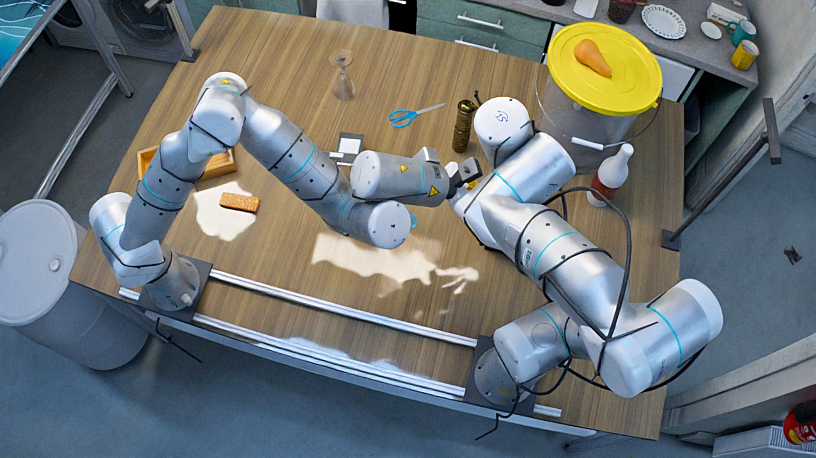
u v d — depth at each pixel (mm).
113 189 1682
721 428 1865
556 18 1894
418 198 1204
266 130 1080
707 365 2283
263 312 1535
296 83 1856
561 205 1690
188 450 2097
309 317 1534
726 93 2079
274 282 1572
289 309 1541
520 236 881
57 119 2755
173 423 2139
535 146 980
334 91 1844
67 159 2437
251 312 1534
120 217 1152
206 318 1502
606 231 1659
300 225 1644
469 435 2165
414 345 1510
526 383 1215
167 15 2431
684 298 719
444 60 1908
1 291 1589
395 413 2197
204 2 2338
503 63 1911
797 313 2383
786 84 1715
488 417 1980
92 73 2888
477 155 1753
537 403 1450
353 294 1564
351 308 1527
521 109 992
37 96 2828
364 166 1146
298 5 2236
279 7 2267
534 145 983
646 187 1725
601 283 760
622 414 1436
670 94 2041
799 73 1629
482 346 1485
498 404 1421
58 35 2875
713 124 2177
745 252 2513
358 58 1905
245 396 2203
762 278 2458
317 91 1843
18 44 1850
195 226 1635
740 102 1931
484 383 1408
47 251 1655
